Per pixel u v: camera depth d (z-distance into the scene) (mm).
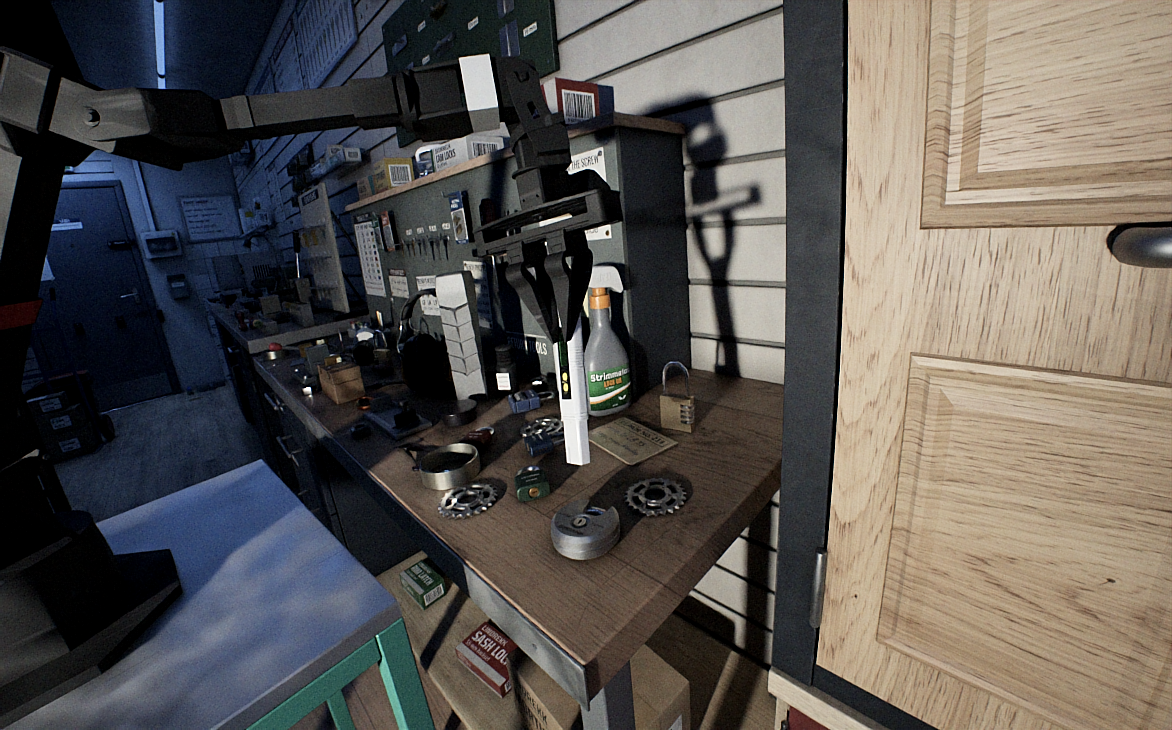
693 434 651
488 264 1028
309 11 1972
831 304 346
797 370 378
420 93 355
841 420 361
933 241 288
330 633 336
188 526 489
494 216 922
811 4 302
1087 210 228
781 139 702
